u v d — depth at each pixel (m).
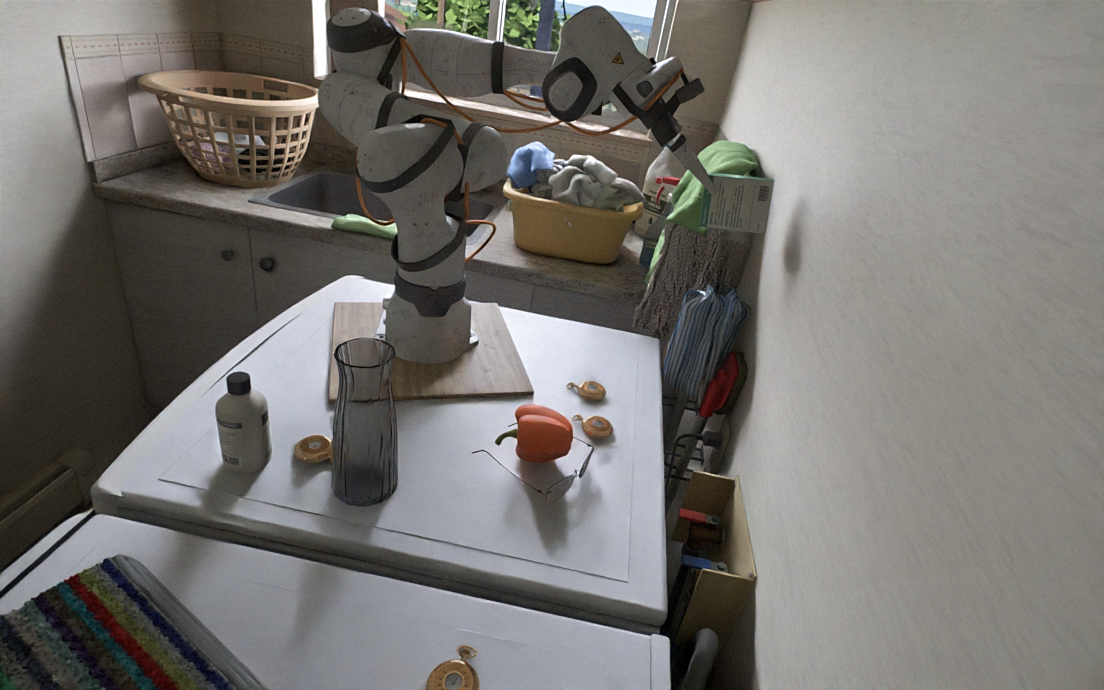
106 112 1.675
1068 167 0.391
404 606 0.650
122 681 0.426
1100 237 0.355
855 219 0.717
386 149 0.832
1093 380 0.340
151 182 1.752
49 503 1.677
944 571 0.432
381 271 1.719
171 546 0.670
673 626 1.217
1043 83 0.432
